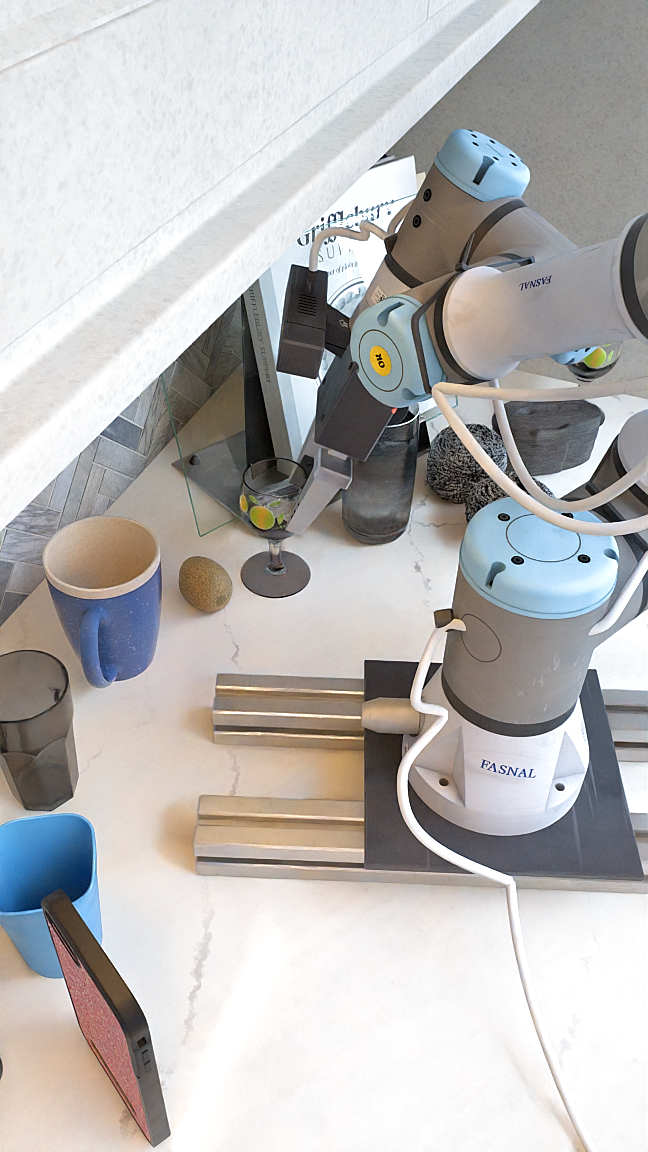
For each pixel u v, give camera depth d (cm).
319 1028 61.4
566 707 62.0
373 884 68.7
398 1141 56.8
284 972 63.9
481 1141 56.9
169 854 69.9
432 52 51.3
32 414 26.2
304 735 76.0
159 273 32.2
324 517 97.8
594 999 63.2
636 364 113.6
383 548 94.6
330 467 76.6
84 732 77.5
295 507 81.6
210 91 29.5
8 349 26.8
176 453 104.8
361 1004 62.5
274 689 76.1
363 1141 56.8
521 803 64.6
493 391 52.4
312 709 74.7
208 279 32.5
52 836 61.4
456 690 62.8
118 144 25.8
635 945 66.0
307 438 85.9
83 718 78.6
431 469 98.4
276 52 32.9
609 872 64.6
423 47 51.9
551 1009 62.6
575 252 49.6
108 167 25.7
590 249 48.7
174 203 29.4
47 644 84.3
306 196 38.1
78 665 82.6
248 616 87.4
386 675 76.6
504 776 63.7
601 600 55.9
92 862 58.1
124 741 77.0
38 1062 59.4
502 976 64.1
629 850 65.9
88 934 48.1
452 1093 58.8
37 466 26.1
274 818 67.9
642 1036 61.6
